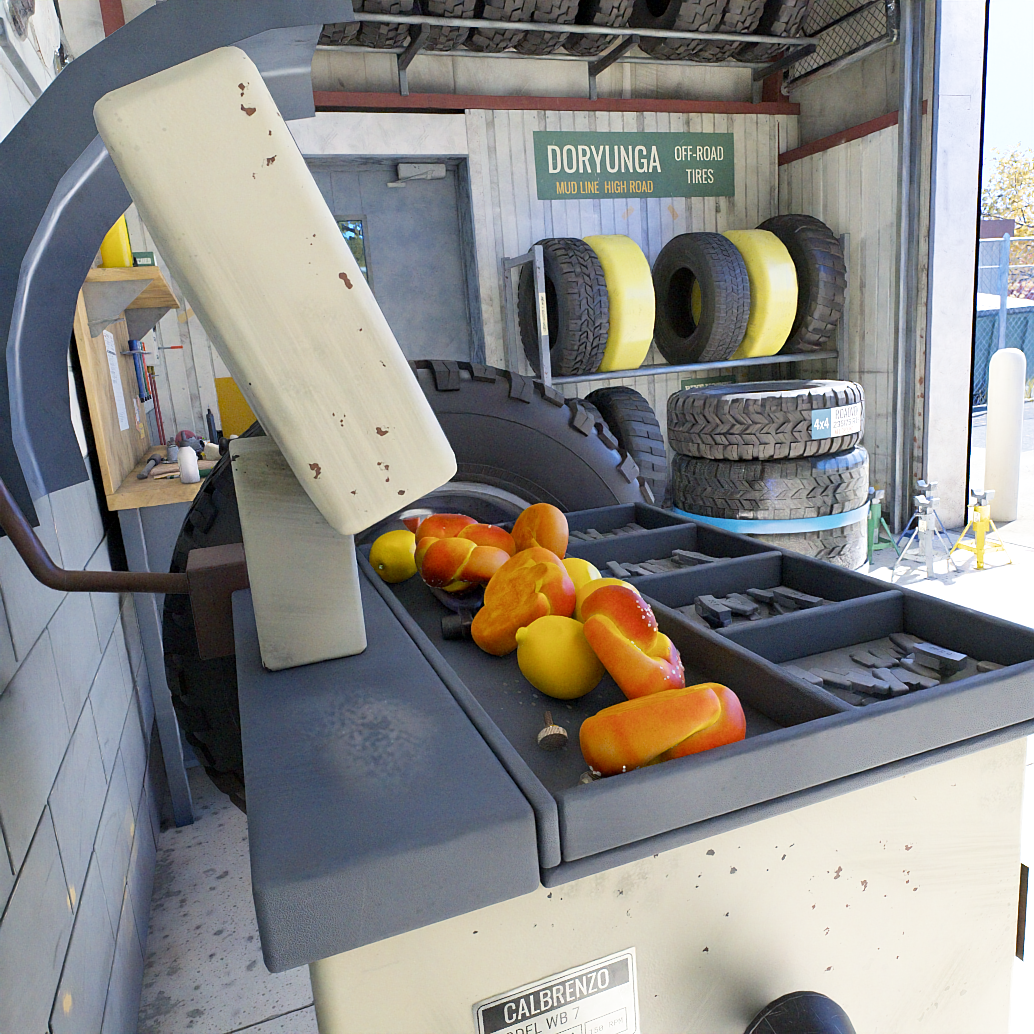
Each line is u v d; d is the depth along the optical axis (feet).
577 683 1.942
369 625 2.311
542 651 1.931
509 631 2.235
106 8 12.033
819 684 1.908
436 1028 1.429
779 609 2.401
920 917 1.824
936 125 12.791
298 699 1.848
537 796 1.379
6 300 2.734
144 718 7.034
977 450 21.910
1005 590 11.113
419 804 1.383
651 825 1.435
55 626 4.408
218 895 6.048
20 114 5.665
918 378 13.871
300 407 1.357
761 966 1.679
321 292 1.337
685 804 1.453
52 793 3.853
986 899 1.893
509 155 14.481
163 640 3.292
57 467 3.950
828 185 15.175
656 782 1.423
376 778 1.479
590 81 14.674
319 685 1.918
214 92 1.234
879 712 1.585
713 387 10.954
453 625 2.462
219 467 3.380
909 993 1.856
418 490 1.458
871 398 14.940
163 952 5.505
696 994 1.629
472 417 3.467
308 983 5.129
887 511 14.975
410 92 14.219
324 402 1.369
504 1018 1.474
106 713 5.411
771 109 16.115
